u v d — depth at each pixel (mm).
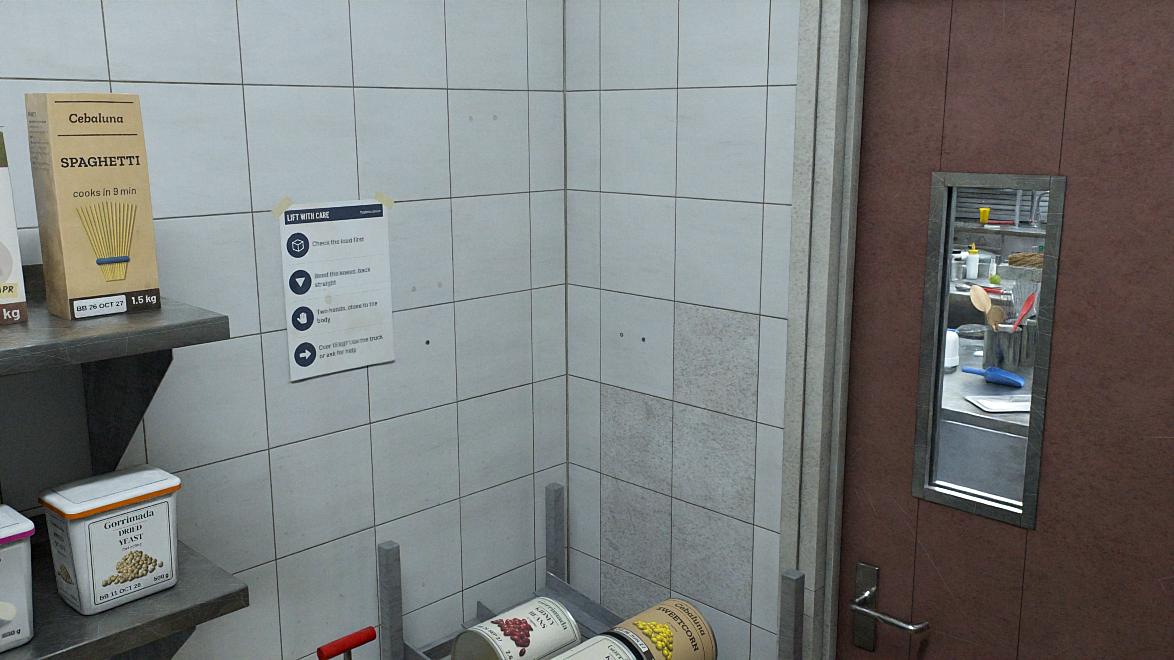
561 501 2140
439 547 2025
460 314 1980
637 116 1963
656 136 1937
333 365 1789
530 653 1742
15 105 1388
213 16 1560
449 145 1906
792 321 1767
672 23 1872
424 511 1985
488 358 2047
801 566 1838
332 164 1737
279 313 1706
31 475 1468
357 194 1780
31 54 1394
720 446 1936
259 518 1734
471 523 2077
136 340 1193
